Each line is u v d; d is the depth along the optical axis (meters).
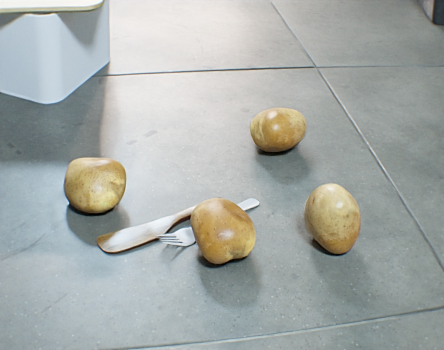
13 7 0.974
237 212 0.782
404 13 1.512
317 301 0.747
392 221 0.873
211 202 0.786
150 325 0.703
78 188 0.818
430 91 1.191
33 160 0.935
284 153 0.990
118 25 1.338
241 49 1.274
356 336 0.706
